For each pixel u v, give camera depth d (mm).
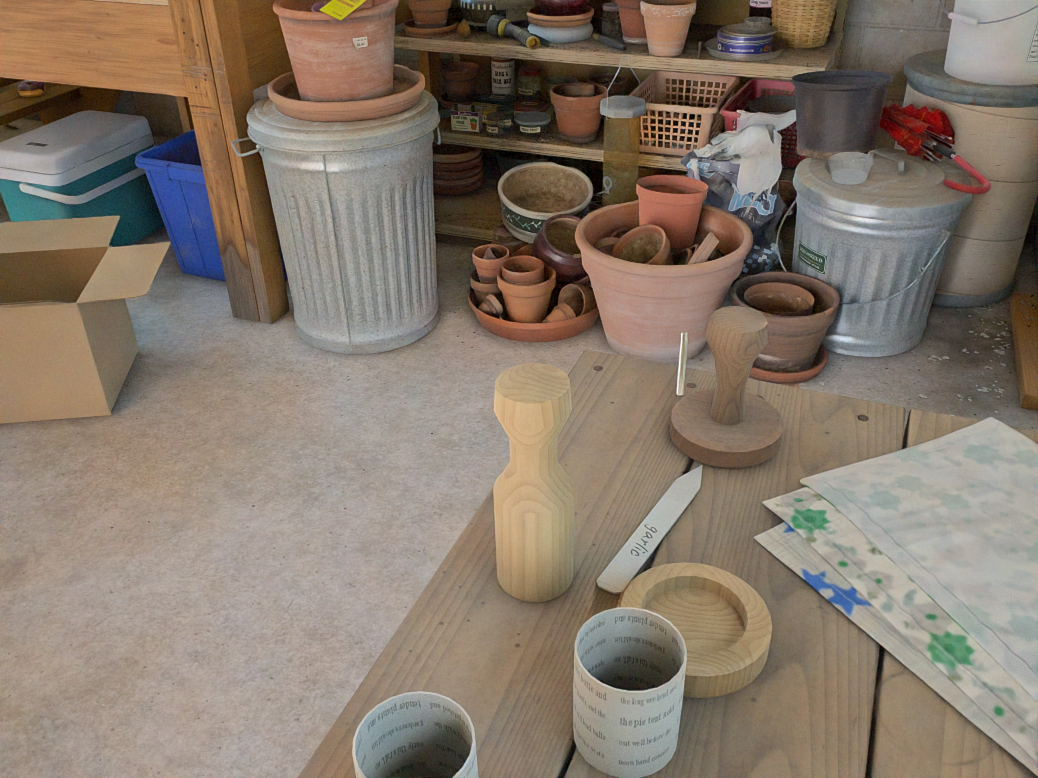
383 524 1902
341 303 2387
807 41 2645
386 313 2422
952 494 558
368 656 1616
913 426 633
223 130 2336
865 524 539
